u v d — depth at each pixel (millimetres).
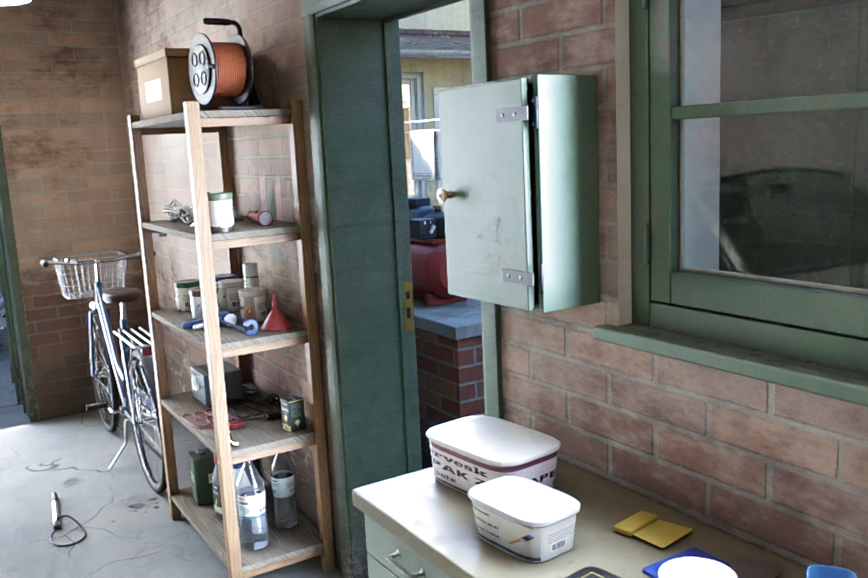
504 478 1617
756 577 1352
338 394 2943
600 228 1723
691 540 1510
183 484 4068
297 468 3417
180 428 4907
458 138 1809
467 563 1467
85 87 5083
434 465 1834
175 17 4053
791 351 1415
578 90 1651
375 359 2989
